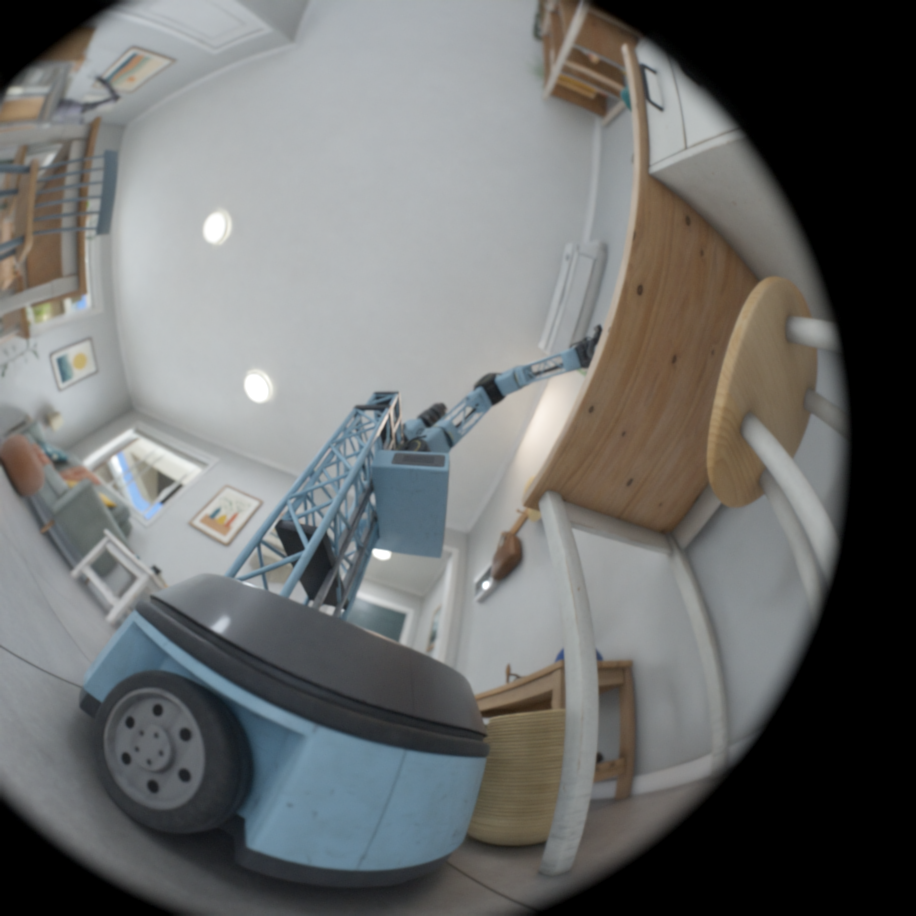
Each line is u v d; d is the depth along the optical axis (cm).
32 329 176.5
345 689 17.1
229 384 297.2
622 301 29.8
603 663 41.0
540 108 70.0
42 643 17.9
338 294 209.8
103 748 7.4
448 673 24.0
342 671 18.9
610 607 61.5
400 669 21.1
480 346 194.6
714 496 29.4
